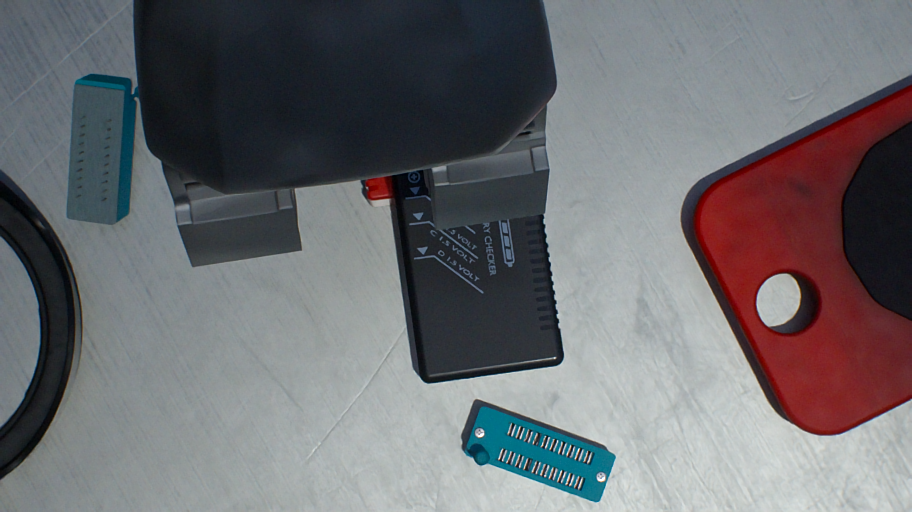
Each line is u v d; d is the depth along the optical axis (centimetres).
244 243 59.0
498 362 72.7
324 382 75.2
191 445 75.1
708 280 75.4
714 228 73.3
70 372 72.4
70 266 75.5
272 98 52.4
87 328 75.3
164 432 75.1
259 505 74.9
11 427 74.2
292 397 75.2
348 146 53.6
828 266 73.2
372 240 75.5
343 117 53.0
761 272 73.2
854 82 75.8
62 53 75.9
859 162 73.4
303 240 75.5
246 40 51.4
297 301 75.4
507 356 72.7
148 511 74.9
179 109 52.7
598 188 75.6
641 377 75.2
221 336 75.3
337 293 75.4
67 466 75.0
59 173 75.7
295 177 54.1
